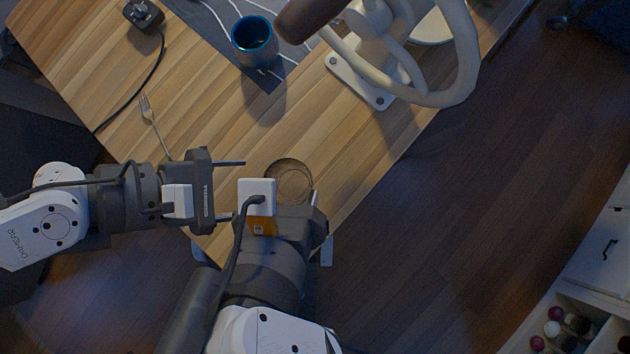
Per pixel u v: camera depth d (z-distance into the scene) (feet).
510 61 5.043
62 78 2.024
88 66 2.027
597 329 4.327
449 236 4.937
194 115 2.016
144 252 4.909
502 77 5.031
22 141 3.106
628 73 5.001
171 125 2.014
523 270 4.921
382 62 1.678
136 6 1.832
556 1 5.096
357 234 4.934
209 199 1.427
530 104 5.018
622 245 3.739
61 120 3.558
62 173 1.112
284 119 2.017
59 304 4.865
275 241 1.118
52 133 3.516
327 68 2.029
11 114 2.785
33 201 0.909
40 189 0.953
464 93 0.989
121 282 4.889
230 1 2.042
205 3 2.041
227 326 0.806
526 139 4.997
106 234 1.177
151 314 4.874
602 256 3.965
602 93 5.037
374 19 1.022
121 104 2.018
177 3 2.040
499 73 5.033
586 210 4.959
